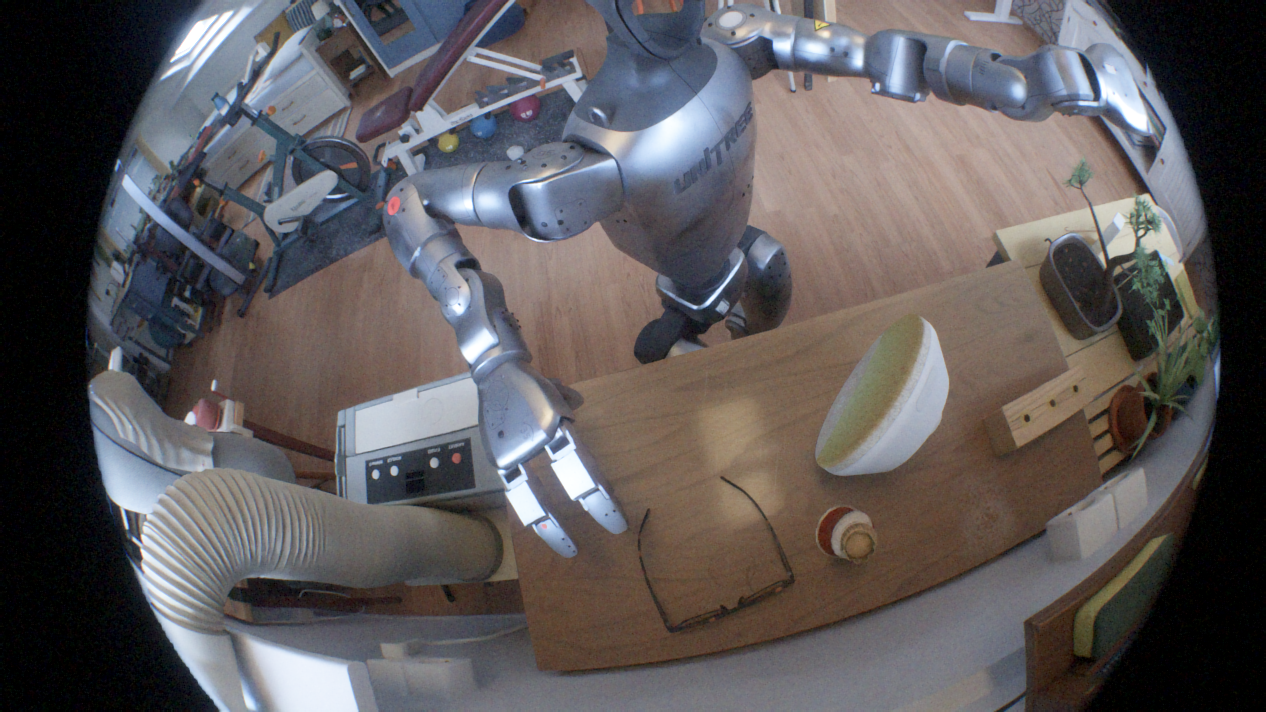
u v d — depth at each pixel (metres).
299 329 1.985
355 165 1.909
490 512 0.871
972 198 1.510
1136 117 0.187
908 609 0.404
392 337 1.804
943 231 1.487
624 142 0.395
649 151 0.401
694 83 0.401
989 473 0.453
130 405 0.349
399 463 0.744
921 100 0.370
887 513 0.469
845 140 1.719
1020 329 0.504
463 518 0.791
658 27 0.357
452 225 0.461
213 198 2.791
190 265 1.720
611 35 0.362
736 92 0.432
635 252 0.566
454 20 2.587
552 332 1.646
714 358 0.581
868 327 0.554
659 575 0.497
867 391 0.428
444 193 0.427
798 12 1.775
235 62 2.495
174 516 0.238
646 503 0.532
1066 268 0.524
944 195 1.539
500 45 2.558
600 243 1.747
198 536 0.254
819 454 0.454
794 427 0.530
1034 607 0.233
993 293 0.531
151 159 1.976
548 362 1.605
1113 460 0.444
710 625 0.464
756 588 0.470
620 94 0.392
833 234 1.570
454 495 0.704
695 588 0.484
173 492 0.259
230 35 2.140
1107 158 1.427
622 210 0.467
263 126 1.461
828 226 1.586
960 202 1.515
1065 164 1.471
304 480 1.645
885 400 0.367
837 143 1.719
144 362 1.986
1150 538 0.126
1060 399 0.409
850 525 0.390
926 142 1.645
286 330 2.013
